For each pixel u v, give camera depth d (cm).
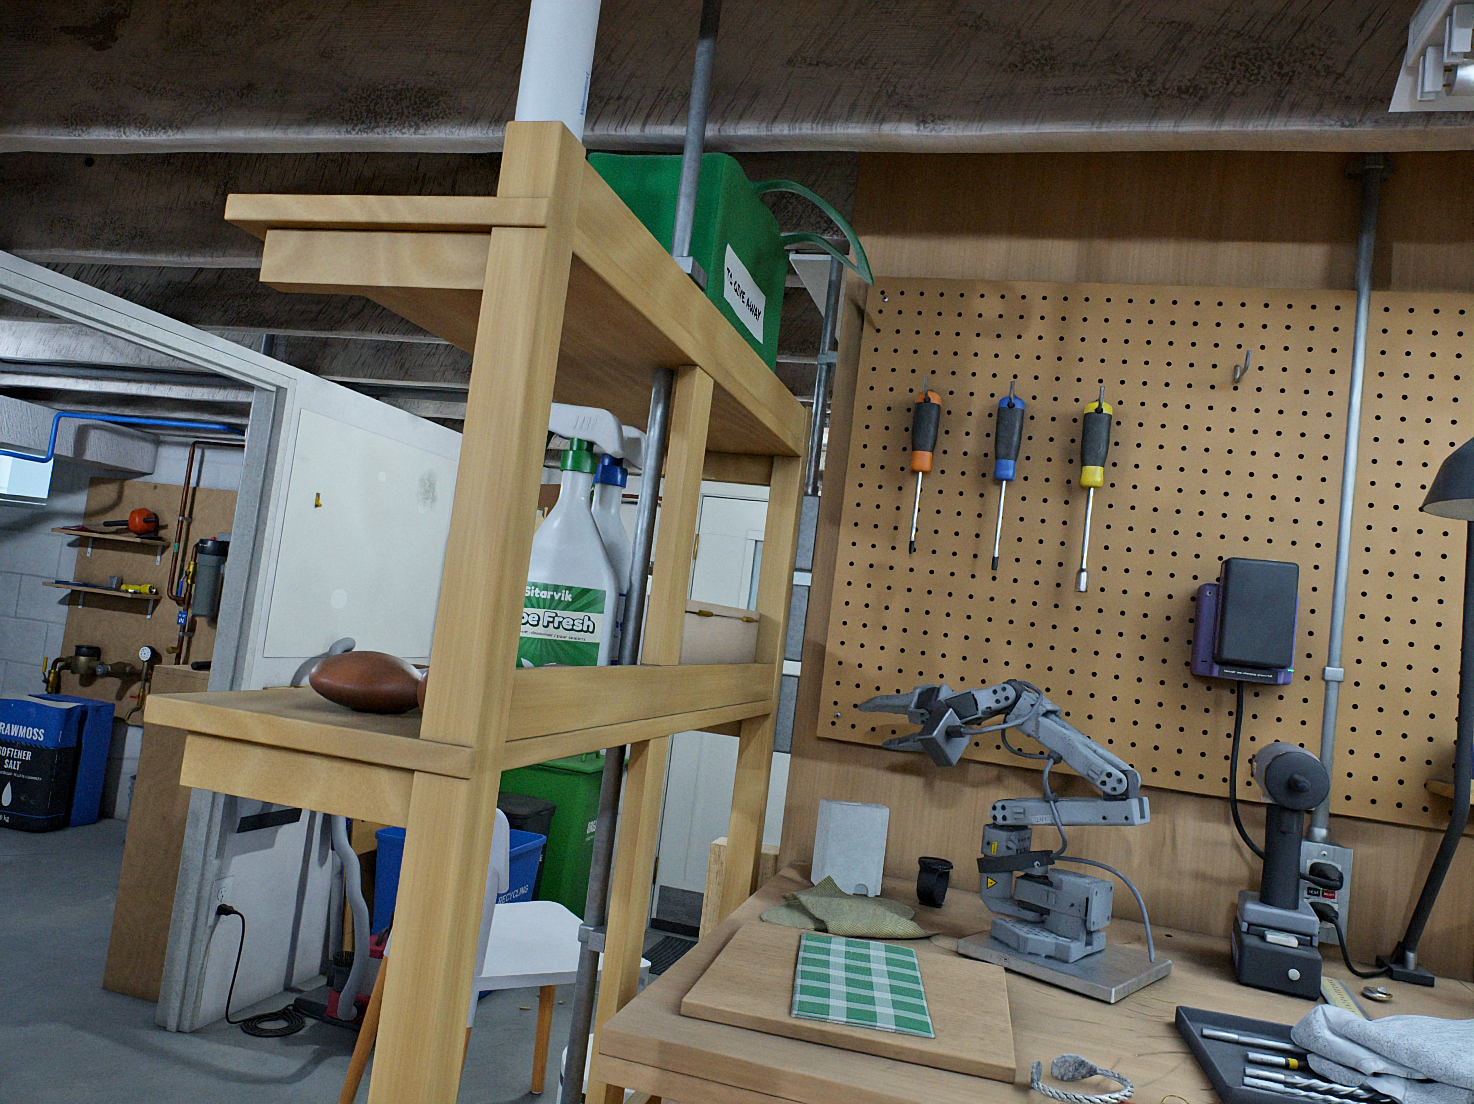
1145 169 132.6
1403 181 124.8
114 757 470.2
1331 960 116.5
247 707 66.5
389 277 66.9
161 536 473.6
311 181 184.6
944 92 110.0
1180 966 106.7
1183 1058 81.0
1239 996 98.9
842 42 113.3
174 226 191.7
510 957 216.4
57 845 414.6
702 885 396.0
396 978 61.0
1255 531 122.6
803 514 139.7
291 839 296.5
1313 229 126.8
